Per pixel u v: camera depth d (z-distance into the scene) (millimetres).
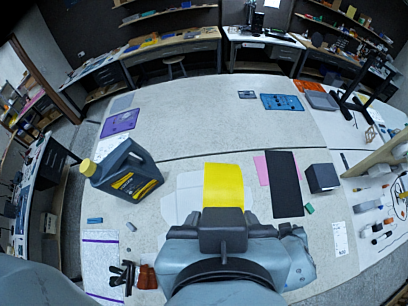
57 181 941
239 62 1880
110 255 488
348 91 678
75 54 944
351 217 569
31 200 610
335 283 482
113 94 1893
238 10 1119
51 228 964
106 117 715
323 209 577
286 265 90
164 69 1862
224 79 813
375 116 831
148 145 646
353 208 594
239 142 659
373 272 1164
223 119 699
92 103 1857
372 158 438
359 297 1084
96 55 1178
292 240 280
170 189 584
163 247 101
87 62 1085
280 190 592
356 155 701
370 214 595
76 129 1670
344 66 1413
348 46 1408
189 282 73
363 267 515
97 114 1748
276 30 1256
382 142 766
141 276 431
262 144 660
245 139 665
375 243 524
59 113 1522
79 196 1339
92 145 1558
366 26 784
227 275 73
